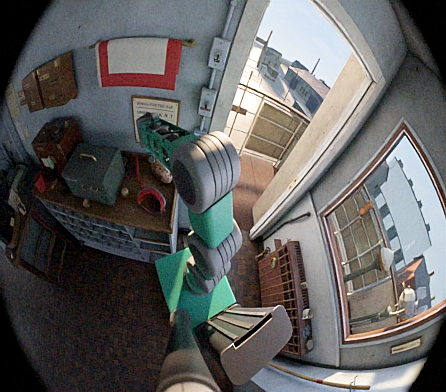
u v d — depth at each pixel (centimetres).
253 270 171.9
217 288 58.6
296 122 216.4
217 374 100.3
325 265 87.9
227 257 30.8
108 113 54.6
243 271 167.4
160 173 72.3
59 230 96.1
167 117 63.7
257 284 164.5
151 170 79.8
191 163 18.5
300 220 123.5
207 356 108.5
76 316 70.2
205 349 43.2
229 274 160.4
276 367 76.2
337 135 75.1
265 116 212.4
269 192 173.9
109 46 27.3
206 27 36.4
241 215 205.0
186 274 52.7
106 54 29.1
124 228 73.5
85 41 22.9
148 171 78.7
